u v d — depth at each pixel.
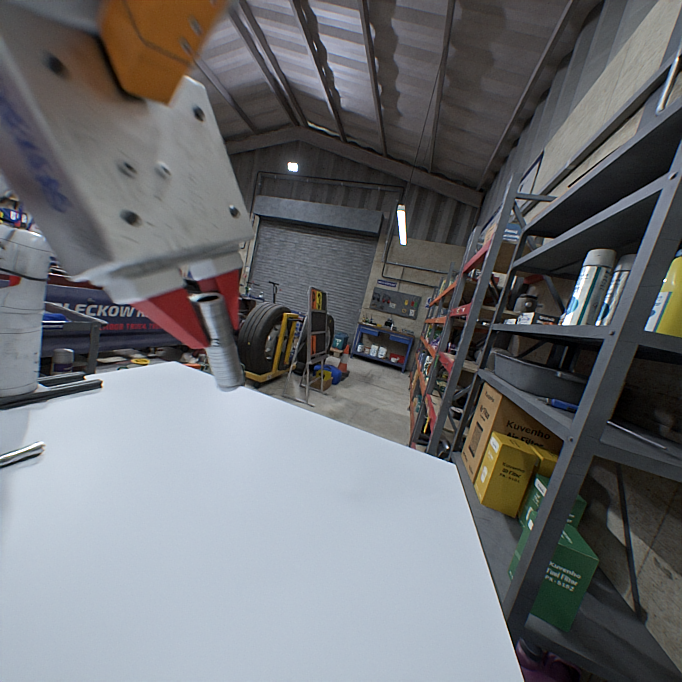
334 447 0.674
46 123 0.095
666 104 1.153
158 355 3.465
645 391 0.885
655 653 0.639
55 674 0.221
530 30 2.910
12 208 5.830
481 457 1.170
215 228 0.159
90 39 0.109
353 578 0.358
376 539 0.429
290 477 0.525
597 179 0.851
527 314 1.100
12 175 0.115
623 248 0.863
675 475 0.528
